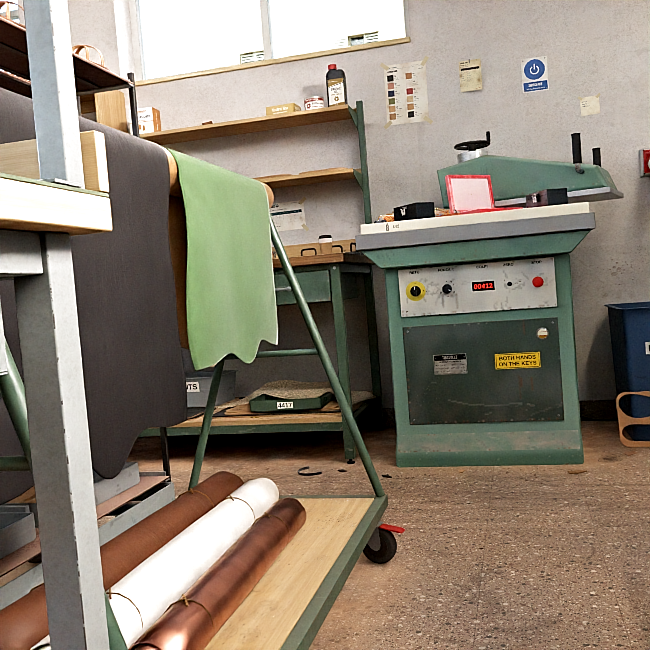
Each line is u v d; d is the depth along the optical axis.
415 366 3.032
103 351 1.171
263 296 1.931
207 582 1.308
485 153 3.398
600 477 2.647
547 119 3.604
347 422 2.063
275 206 3.969
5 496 0.944
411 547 2.100
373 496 2.065
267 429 3.232
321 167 3.894
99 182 0.735
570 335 2.881
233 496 1.791
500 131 3.661
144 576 1.319
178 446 3.825
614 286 3.580
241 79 3.970
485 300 2.939
